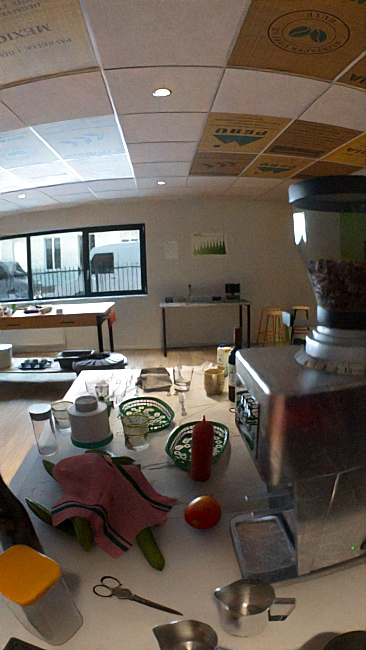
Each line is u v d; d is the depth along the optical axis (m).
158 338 5.863
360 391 0.380
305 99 1.702
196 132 2.393
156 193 4.813
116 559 0.539
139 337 5.833
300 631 0.340
